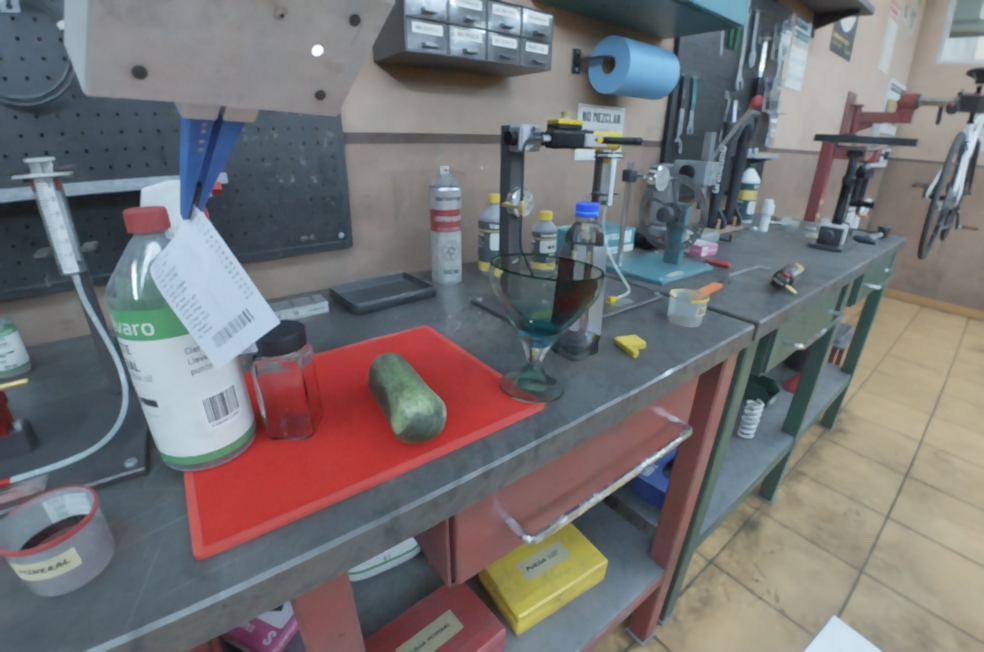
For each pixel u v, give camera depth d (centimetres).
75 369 55.1
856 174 178.1
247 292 28.6
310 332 67.7
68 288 61.9
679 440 58.6
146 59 16.5
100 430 42.0
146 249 66.8
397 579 91.2
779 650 101.1
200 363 34.7
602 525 105.2
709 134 123.5
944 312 328.7
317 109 24.4
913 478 156.1
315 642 35.6
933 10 294.1
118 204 62.7
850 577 118.9
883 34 250.6
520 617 77.8
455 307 78.6
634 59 99.5
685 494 84.5
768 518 141.7
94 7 13.8
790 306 81.6
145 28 15.4
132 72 16.4
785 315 81.3
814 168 237.1
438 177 84.2
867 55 241.6
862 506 144.4
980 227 303.2
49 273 59.9
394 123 86.8
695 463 81.2
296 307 71.9
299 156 76.5
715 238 133.6
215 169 25.3
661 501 108.2
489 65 83.6
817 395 159.9
